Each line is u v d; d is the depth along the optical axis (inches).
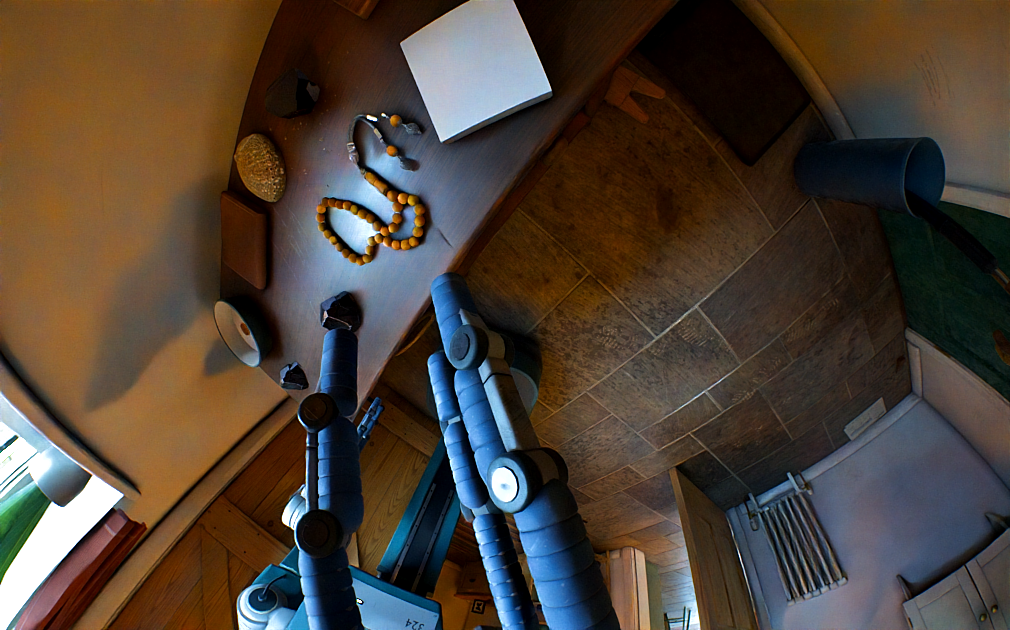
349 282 11.34
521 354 41.22
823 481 41.78
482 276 44.17
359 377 14.03
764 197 29.11
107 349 8.39
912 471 23.86
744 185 29.40
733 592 35.59
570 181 35.11
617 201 34.84
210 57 6.32
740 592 37.05
